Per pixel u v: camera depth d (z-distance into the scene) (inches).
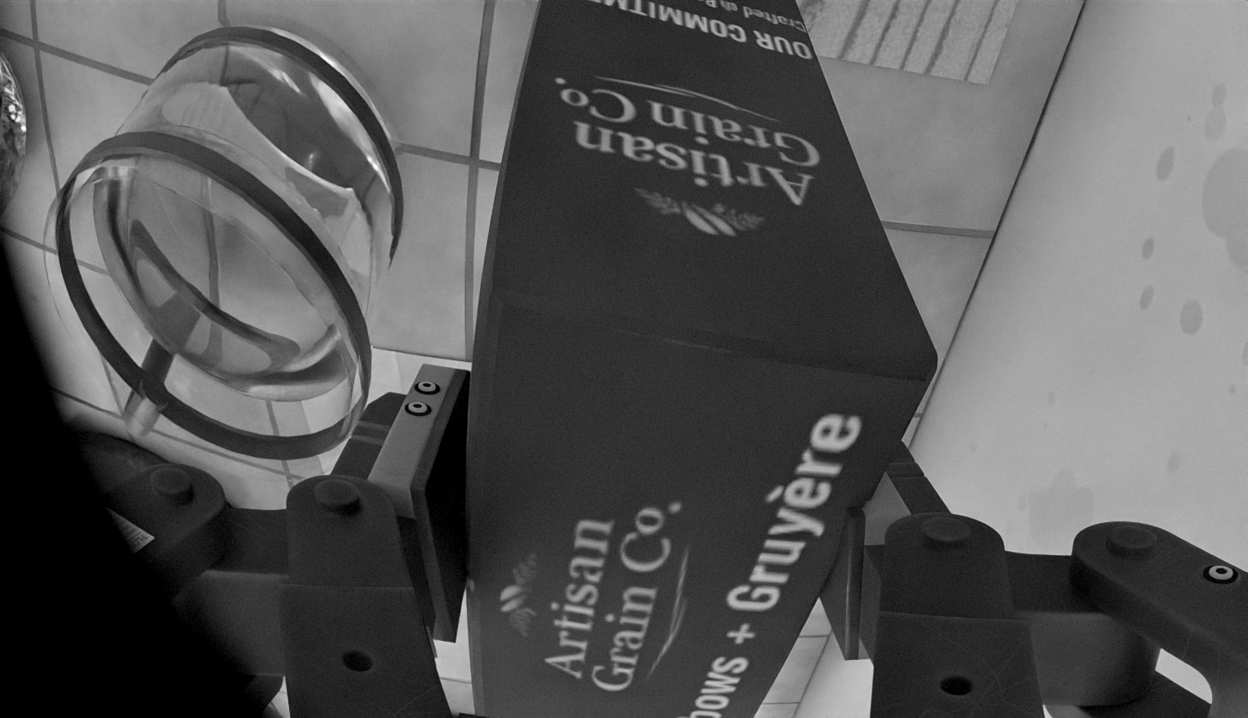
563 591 3.21
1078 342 11.49
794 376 3.12
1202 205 9.95
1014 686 2.09
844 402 3.24
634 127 3.99
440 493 3.02
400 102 9.96
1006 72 12.90
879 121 12.50
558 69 4.14
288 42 8.36
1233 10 10.15
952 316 14.29
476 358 2.86
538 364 2.76
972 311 14.22
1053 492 11.18
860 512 3.46
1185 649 2.69
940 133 12.91
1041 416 11.86
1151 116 11.14
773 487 3.30
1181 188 10.34
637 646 3.49
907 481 4.09
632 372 2.89
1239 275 9.18
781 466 3.27
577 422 2.90
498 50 10.25
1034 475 11.67
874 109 12.40
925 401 14.86
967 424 13.63
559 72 4.12
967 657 2.22
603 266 2.99
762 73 5.19
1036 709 1.98
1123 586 2.98
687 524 3.25
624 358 2.86
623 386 2.90
